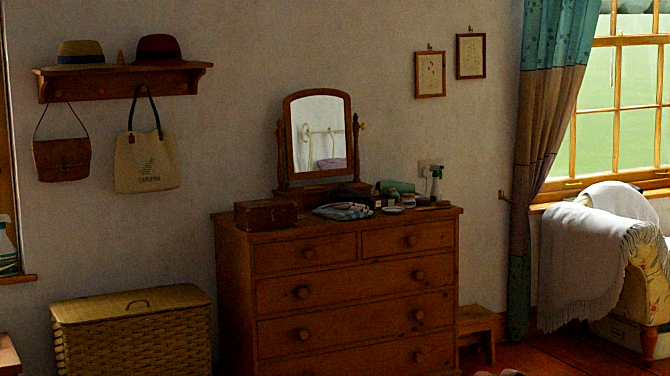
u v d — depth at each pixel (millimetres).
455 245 4571
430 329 4586
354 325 4409
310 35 4634
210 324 4649
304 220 4347
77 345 3983
